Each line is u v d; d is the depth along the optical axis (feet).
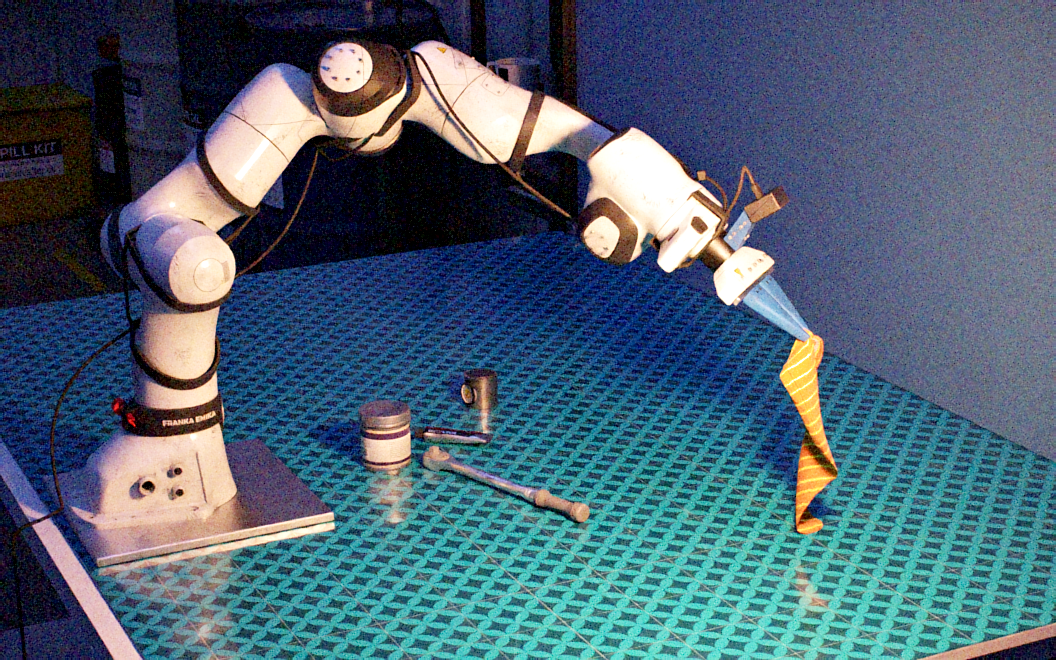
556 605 7.706
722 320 11.249
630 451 9.290
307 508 8.588
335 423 9.731
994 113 9.084
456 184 20.687
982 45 9.092
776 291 8.079
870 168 10.043
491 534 8.382
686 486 8.859
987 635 7.390
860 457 9.162
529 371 10.443
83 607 7.790
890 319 10.075
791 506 8.616
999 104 9.042
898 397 9.945
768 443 9.358
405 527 8.471
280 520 8.466
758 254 8.178
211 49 20.222
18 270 23.079
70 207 25.417
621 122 12.432
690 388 10.135
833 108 10.267
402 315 11.456
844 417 9.680
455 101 8.383
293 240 18.848
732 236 7.990
